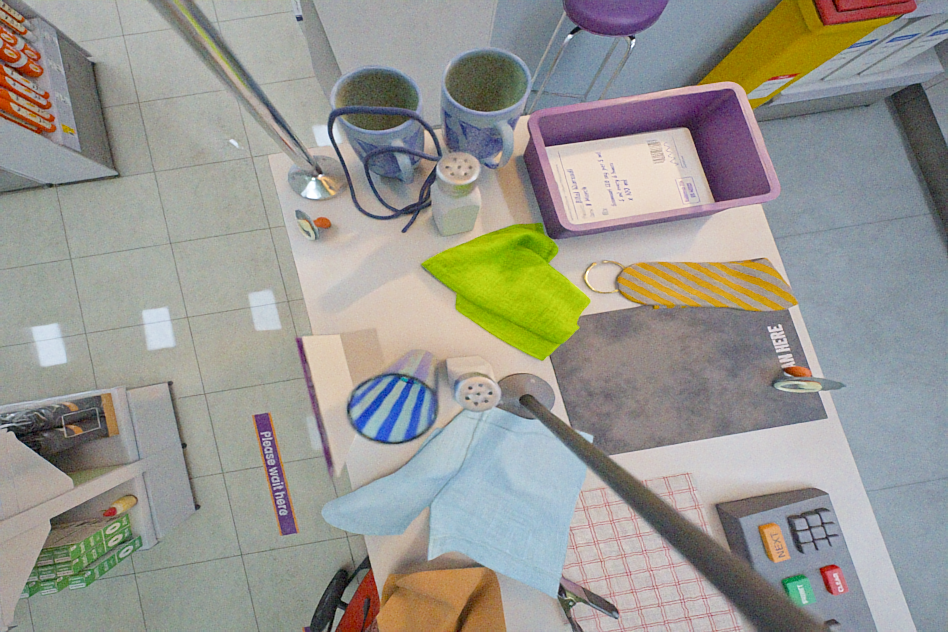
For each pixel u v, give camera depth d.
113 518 0.929
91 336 1.176
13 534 0.680
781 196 1.229
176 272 1.195
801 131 1.248
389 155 0.218
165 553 1.122
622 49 0.950
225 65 0.148
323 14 0.710
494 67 0.207
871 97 1.191
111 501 0.953
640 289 0.263
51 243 1.200
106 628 1.103
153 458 1.018
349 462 0.258
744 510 0.244
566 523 0.251
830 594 0.238
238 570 1.119
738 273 0.262
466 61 0.200
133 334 1.177
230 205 1.215
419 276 0.270
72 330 1.177
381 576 0.252
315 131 1.238
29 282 1.189
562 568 0.236
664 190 0.267
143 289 1.190
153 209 1.212
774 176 0.230
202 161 1.227
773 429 0.262
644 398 0.261
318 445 1.152
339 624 0.901
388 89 0.211
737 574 0.070
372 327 0.266
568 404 0.260
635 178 0.268
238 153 1.230
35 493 0.738
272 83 1.251
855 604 0.240
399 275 0.270
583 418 0.260
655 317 0.266
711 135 0.260
